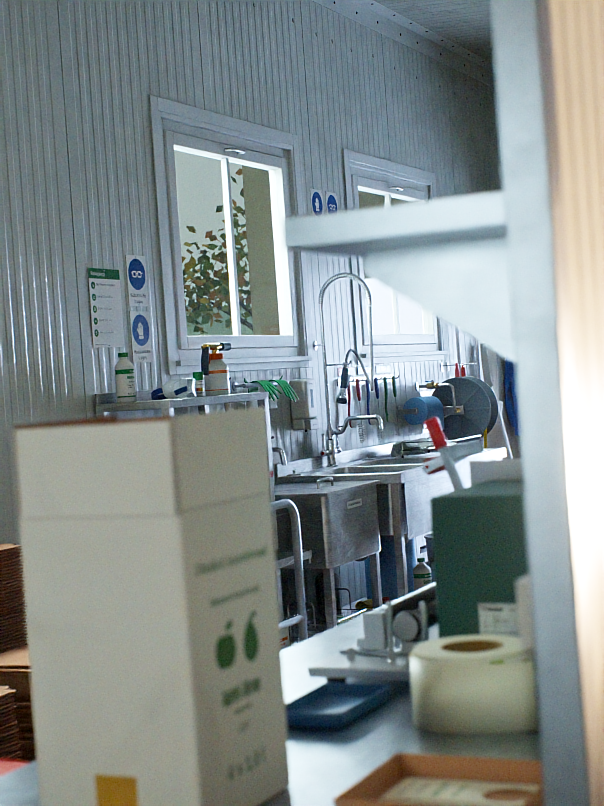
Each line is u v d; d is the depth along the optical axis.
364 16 7.842
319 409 7.061
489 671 1.732
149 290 5.700
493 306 1.405
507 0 1.171
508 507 1.932
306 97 7.118
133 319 5.576
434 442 2.179
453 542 1.968
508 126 1.176
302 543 5.889
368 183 7.776
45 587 1.465
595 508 1.282
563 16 1.277
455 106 9.116
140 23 5.747
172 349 5.820
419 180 8.455
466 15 8.134
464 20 8.252
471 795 1.469
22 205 4.983
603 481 1.312
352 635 2.455
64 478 1.449
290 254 6.866
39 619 1.471
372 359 6.897
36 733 1.479
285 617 6.606
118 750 1.435
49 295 5.099
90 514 1.437
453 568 1.970
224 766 1.442
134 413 5.553
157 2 5.874
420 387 8.222
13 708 3.550
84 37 5.385
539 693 1.186
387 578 7.110
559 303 1.168
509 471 2.197
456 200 1.293
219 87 6.317
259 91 6.663
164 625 1.405
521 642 1.233
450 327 8.812
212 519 1.447
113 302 5.456
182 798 1.405
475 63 9.518
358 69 7.733
